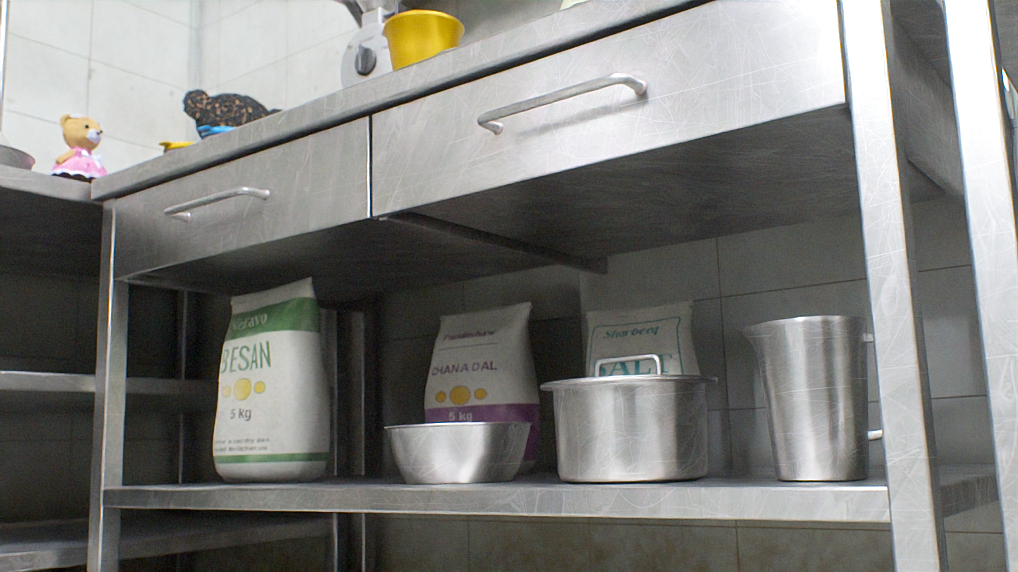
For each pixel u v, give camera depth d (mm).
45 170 2353
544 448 1869
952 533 1408
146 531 1936
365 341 2128
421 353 2097
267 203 1410
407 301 2142
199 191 1519
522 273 1953
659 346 1459
